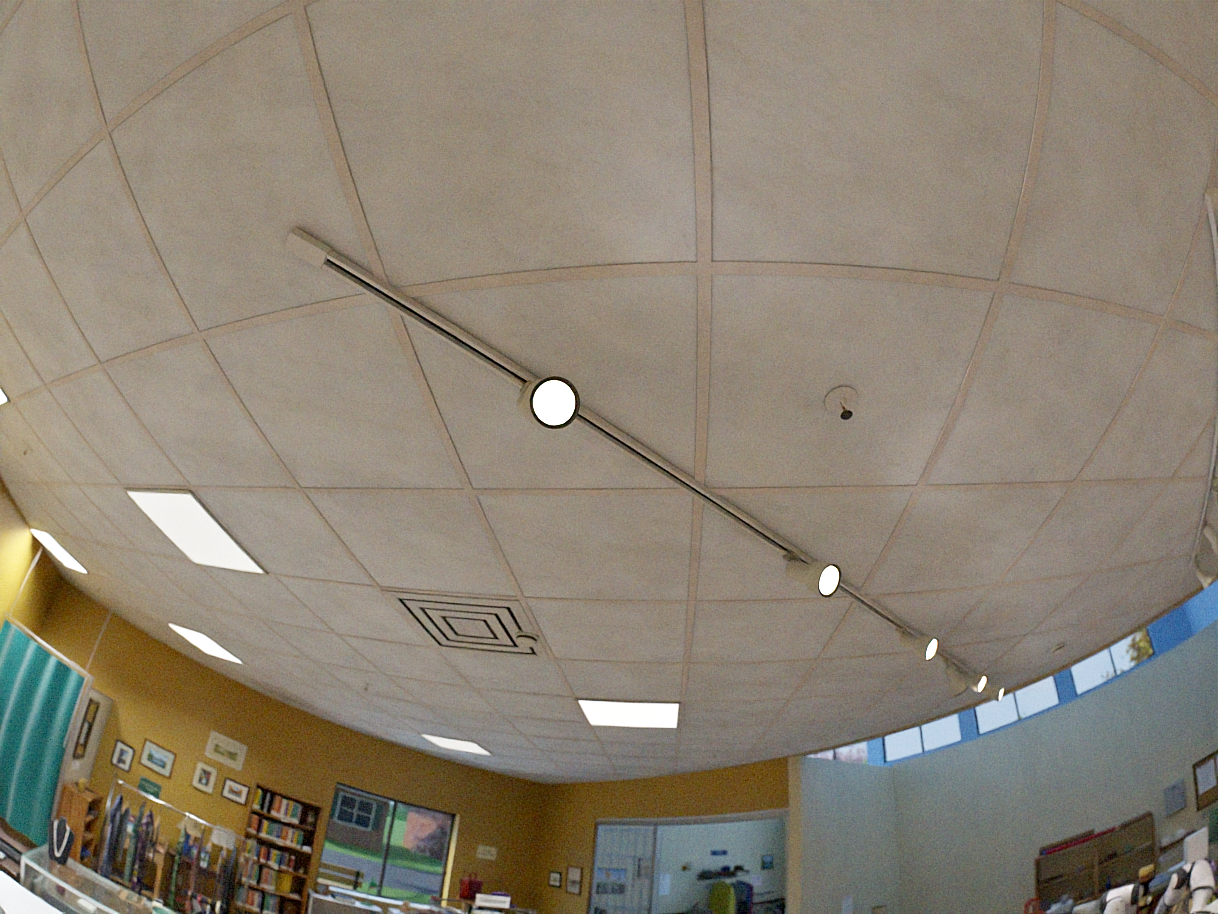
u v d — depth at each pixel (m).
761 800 3.810
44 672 2.316
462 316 0.966
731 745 3.525
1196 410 0.814
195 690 4.065
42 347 1.038
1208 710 1.857
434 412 1.164
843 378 0.989
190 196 0.738
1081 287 0.705
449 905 4.483
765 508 1.327
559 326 0.969
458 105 0.655
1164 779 1.964
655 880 4.139
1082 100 0.437
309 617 2.334
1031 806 3.110
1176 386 0.787
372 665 2.776
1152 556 1.386
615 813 5.036
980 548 1.397
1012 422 1.002
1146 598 1.686
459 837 5.107
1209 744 1.667
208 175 0.709
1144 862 1.624
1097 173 0.523
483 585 1.789
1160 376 0.785
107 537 2.142
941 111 0.558
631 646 2.084
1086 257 0.655
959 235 0.711
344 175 0.738
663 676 2.346
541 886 5.154
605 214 0.791
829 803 3.720
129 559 2.320
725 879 6.967
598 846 4.993
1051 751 3.266
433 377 1.089
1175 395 0.807
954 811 3.795
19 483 1.904
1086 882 2.055
